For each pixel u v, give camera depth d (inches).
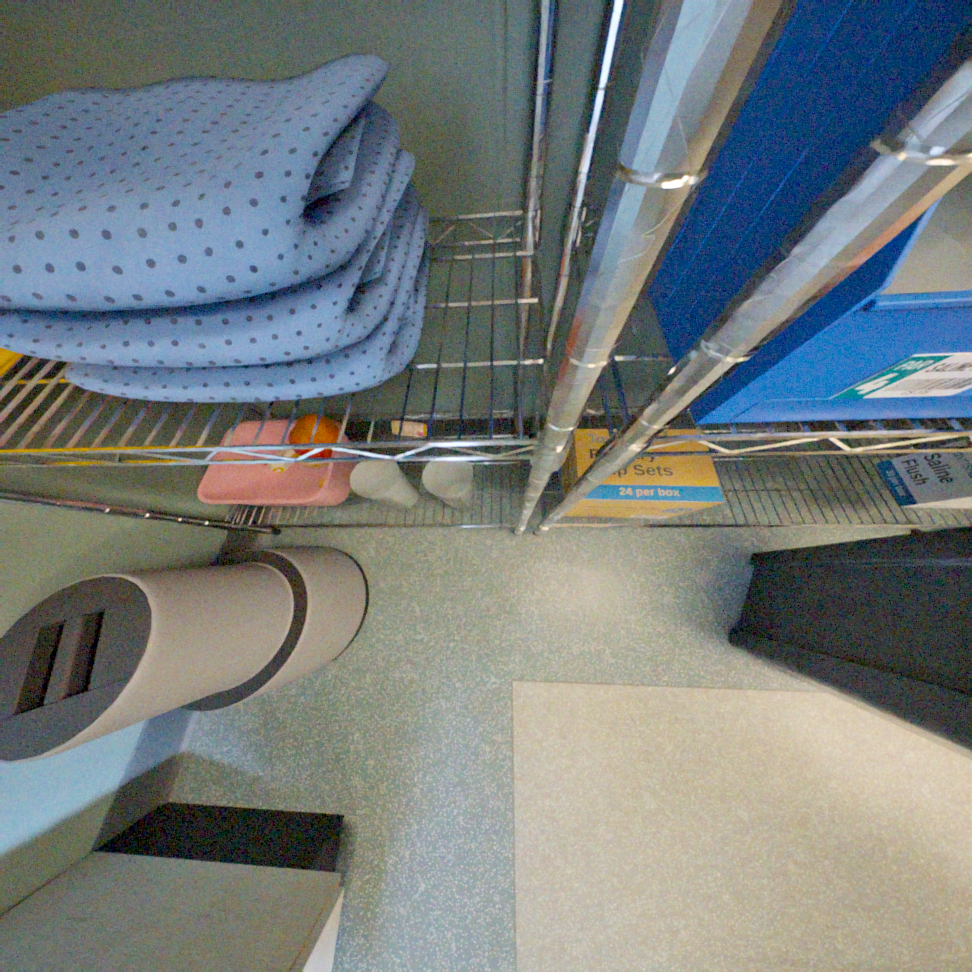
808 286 2.83
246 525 24.53
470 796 20.78
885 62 3.46
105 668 11.92
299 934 14.11
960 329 4.12
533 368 22.62
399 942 18.10
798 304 3.00
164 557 21.98
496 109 9.69
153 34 8.39
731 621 24.36
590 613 25.34
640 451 6.82
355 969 17.76
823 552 20.18
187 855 17.84
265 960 13.18
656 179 2.07
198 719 23.92
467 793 20.86
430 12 8.02
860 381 5.29
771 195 4.91
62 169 6.19
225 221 4.46
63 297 5.08
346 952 18.07
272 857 17.77
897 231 2.36
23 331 6.50
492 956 17.61
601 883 18.58
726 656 23.33
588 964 17.24
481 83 9.20
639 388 25.07
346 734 22.82
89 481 18.05
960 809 18.91
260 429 7.92
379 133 7.76
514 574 27.20
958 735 11.13
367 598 26.72
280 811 21.04
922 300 3.58
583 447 18.46
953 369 4.89
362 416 30.32
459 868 19.29
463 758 21.71
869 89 3.61
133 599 13.08
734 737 21.18
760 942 17.16
